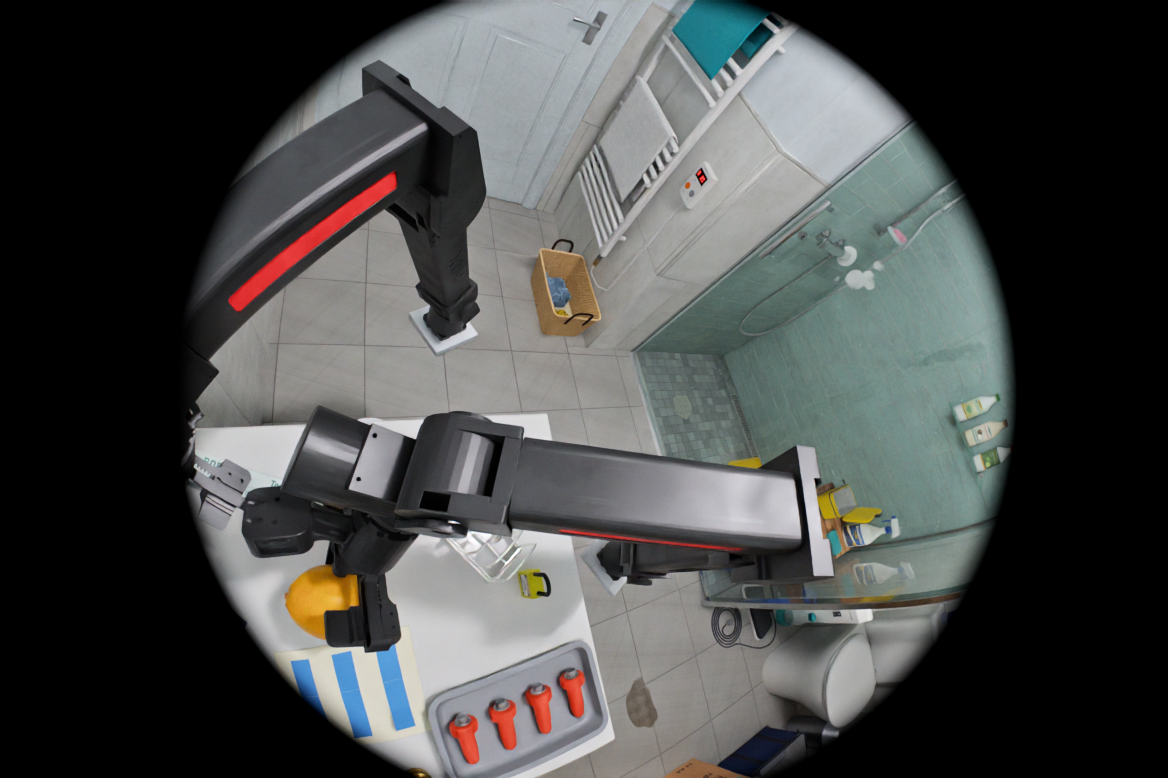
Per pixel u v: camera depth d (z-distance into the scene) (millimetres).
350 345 1339
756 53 1011
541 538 583
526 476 215
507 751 431
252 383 998
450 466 206
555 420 1667
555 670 509
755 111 1040
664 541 230
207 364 162
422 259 382
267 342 1166
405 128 197
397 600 451
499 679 449
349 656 395
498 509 198
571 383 1794
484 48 1285
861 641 1472
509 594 525
